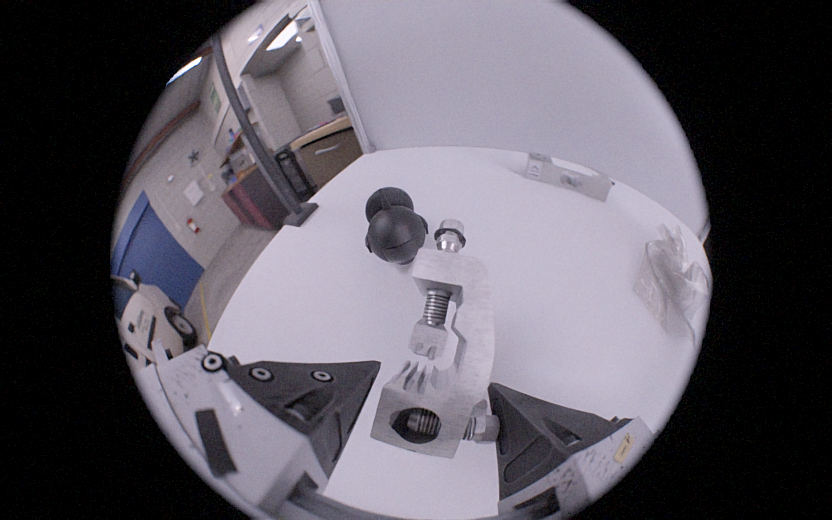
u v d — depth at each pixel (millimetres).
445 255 76
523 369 102
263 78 1923
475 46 155
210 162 1895
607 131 144
